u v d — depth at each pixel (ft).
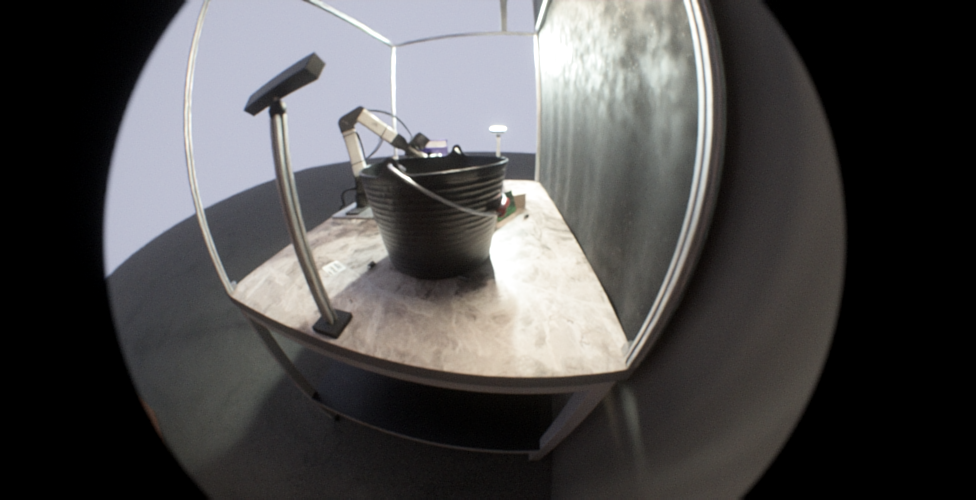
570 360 0.913
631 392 0.943
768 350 0.187
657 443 0.525
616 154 1.186
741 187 0.385
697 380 0.477
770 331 0.202
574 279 1.503
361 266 1.695
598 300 1.280
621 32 0.769
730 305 0.417
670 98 0.588
